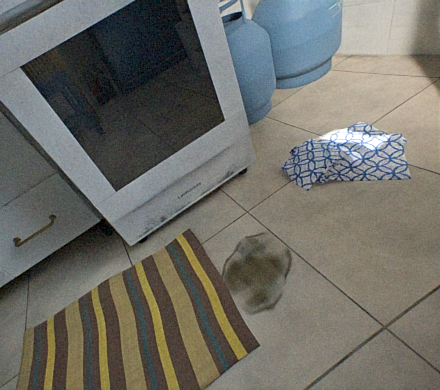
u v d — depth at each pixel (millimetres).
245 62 937
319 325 521
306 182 769
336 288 555
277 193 803
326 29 1022
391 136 754
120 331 681
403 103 859
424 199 615
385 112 862
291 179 812
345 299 535
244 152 843
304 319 538
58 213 815
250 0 1245
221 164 827
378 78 1004
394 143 740
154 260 800
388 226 603
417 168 677
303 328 528
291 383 478
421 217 590
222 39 626
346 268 575
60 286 900
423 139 732
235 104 728
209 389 520
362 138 816
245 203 827
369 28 1094
